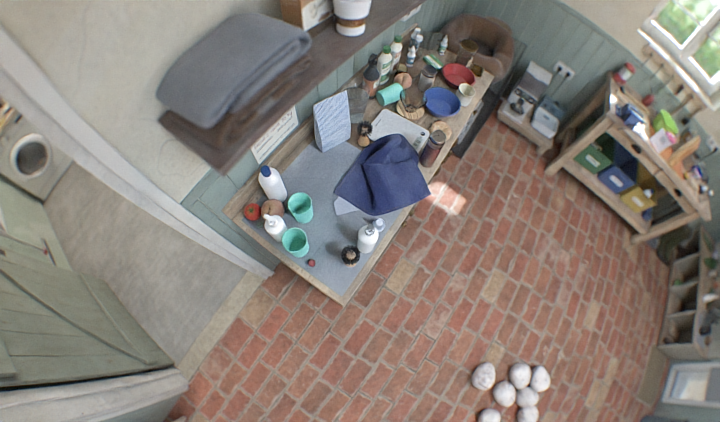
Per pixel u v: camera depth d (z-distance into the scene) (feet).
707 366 3.496
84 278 4.135
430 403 4.809
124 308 4.810
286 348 5.045
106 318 3.873
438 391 4.912
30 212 4.506
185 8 1.252
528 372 4.702
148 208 1.881
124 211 5.735
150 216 5.765
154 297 5.094
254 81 1.378
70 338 2.529
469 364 5.146
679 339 5.078
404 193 3.245
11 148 3.743
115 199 5.824
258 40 1.357
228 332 5.038
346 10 1.706
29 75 0.608
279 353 4.994
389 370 5.034
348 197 3.233
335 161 3.418
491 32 5.225
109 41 0.962
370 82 3.531
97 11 0.793
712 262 4.733
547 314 5.610
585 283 5.948
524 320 5.544
